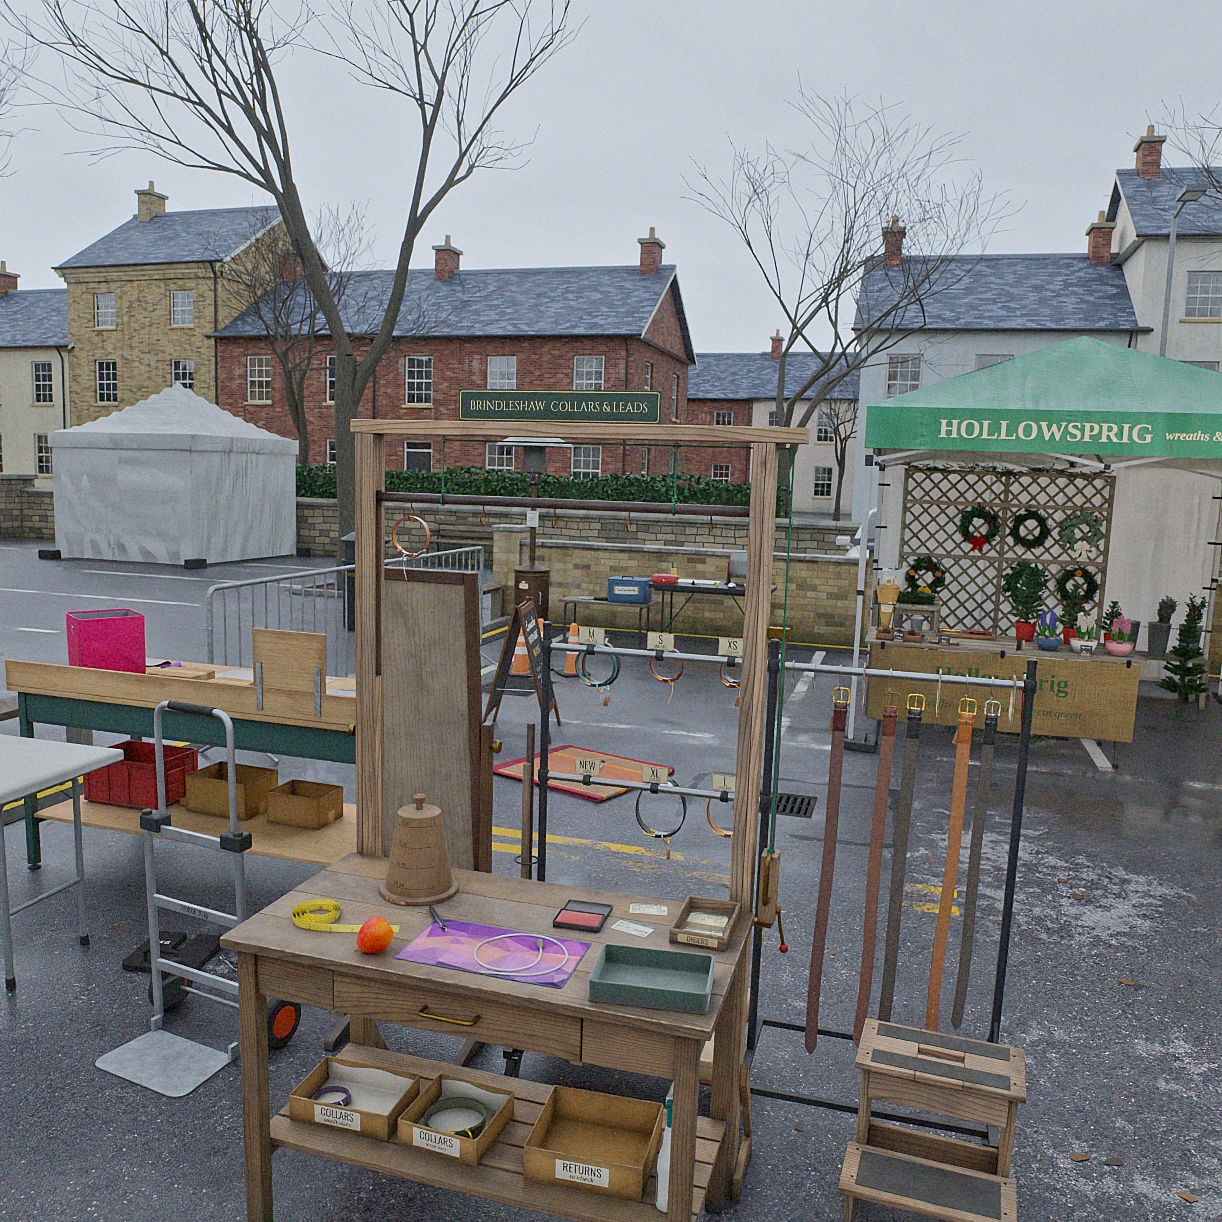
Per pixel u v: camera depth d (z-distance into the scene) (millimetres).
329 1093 2509
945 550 9378
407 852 2436
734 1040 2508
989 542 9226
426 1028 2131
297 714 3908
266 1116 2313
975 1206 2239
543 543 11876
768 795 2906
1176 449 6187
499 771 6111
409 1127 2317
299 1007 3219
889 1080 2417
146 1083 2934
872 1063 2417
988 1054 2464
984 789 2741
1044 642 6761
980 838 2760
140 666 4534
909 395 6787
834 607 11051
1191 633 8114
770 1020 3194
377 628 2697
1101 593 9049
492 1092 2469
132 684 4117
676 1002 1976
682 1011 1978
